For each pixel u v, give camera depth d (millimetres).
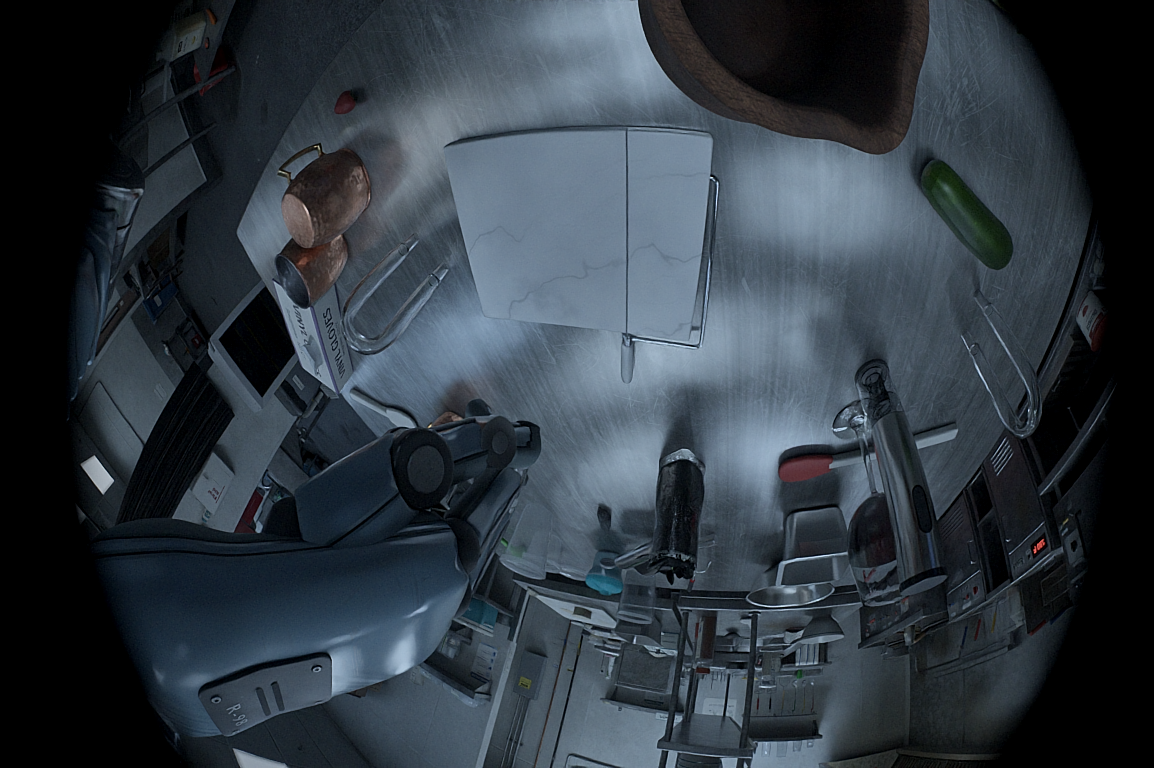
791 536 529
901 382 323
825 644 2721
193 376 1201
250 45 722
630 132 237
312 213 265
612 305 353
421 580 81
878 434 278
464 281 405
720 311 346
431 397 608
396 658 79
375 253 406
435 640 96
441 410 629
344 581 62
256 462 1698
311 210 262
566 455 612
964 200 146
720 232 291
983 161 136
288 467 1984
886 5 53
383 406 693
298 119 276
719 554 770
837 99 98
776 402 406
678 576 420
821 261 274
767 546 692
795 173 233
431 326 476
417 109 267
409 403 650
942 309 244
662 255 302
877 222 228
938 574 159
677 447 517
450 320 457
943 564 162
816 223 254
